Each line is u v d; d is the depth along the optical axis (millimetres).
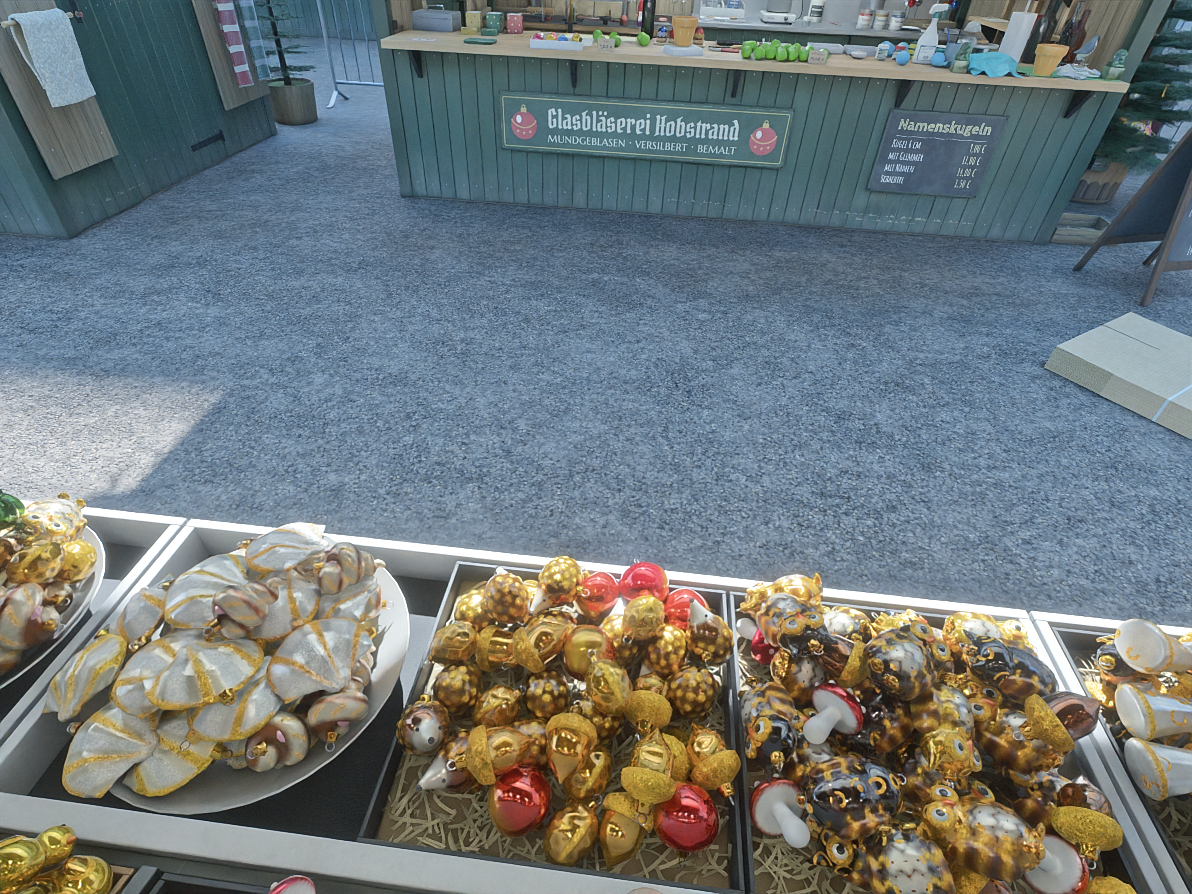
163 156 4046
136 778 382
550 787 393
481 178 4032
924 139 3598
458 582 538
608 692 406
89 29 3448
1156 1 3116
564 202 4071
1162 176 3173
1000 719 411
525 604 465
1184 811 416
